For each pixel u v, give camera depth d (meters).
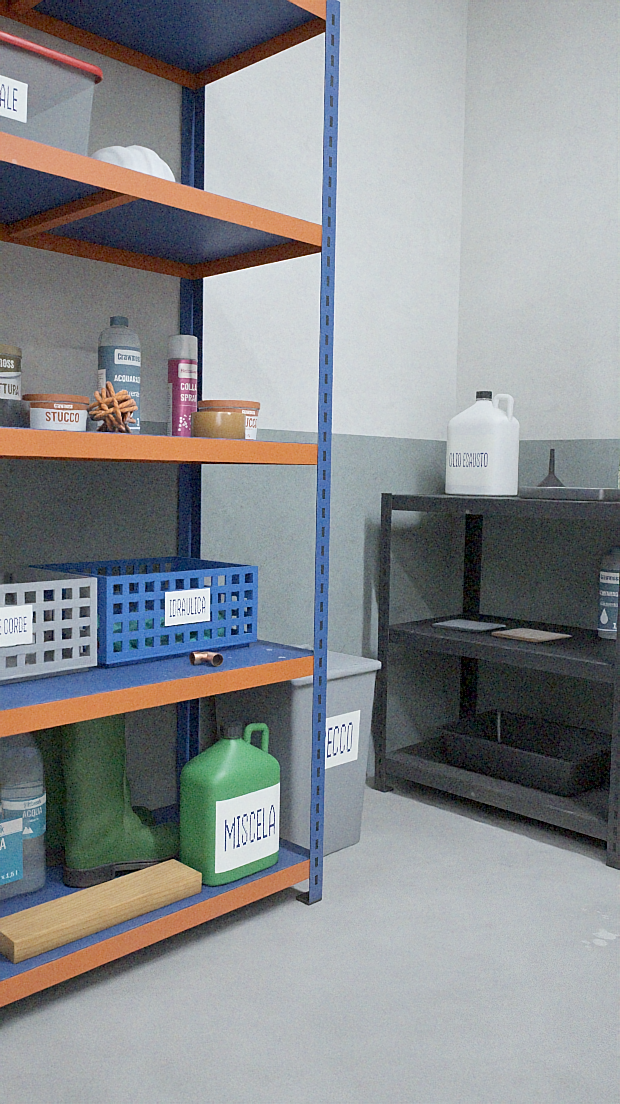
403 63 2.635
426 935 1.803
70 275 1.939
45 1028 1.480
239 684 1.741
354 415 2.590
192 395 2.031
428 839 2.281
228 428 1.718
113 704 1.545
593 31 2.545
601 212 2.551
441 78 2.759
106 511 2.039
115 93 1.985
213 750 1.819
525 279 2.726
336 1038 1.467
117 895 1.645
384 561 2.573
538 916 1.890
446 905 1.931
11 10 1.791
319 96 2.411
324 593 1.885
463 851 2.212
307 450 1.826
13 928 1.520
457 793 2.435
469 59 2.829
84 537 2.004
